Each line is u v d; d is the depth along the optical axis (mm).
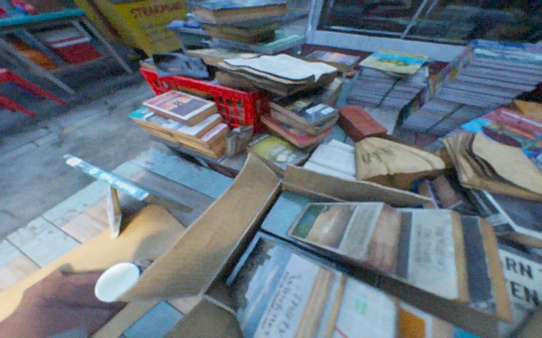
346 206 270
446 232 193
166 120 478
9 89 2007
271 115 495
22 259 423
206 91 473
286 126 481
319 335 153
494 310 147
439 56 844
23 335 324
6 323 337
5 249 438
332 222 259
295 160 470
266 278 233
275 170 511
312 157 517
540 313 181
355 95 745
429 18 860
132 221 481
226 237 272
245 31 489
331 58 582
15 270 408
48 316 345
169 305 367
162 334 339
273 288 208
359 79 679
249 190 300
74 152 1353
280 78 335
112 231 405
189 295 230
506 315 147
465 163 324
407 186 433
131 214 494
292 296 177
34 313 342
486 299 154
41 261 420
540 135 464
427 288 172
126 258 422
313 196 386
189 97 495
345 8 1098
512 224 237
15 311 356
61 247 441
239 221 290
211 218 247
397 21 905
